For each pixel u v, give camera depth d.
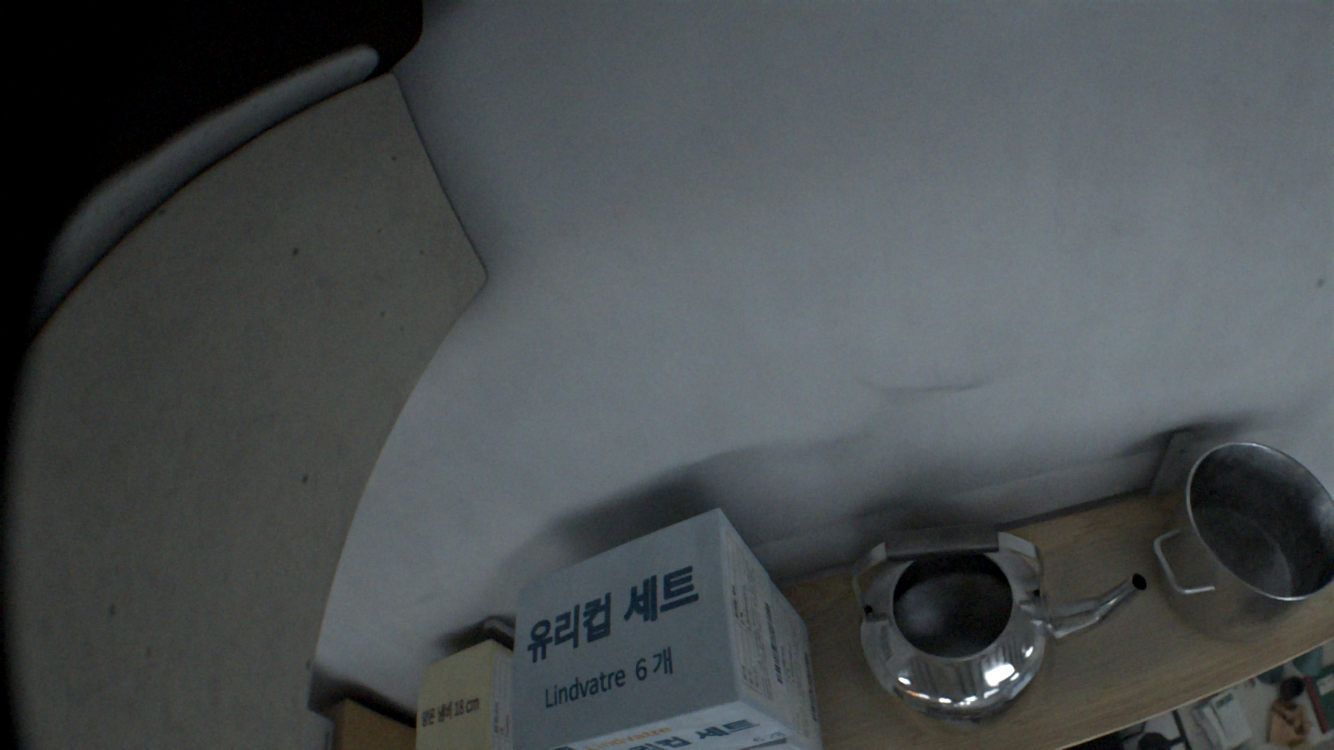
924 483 0.507
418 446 0.219
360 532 0.224
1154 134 0.246
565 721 0.267
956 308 0.343
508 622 0.447
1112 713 0.502
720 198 0.214
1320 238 0.338
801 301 0.297
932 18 0.159
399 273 0.092
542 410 0.270
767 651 0.376
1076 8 0.163
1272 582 0.571
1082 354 0.415
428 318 0.121
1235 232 0.327
